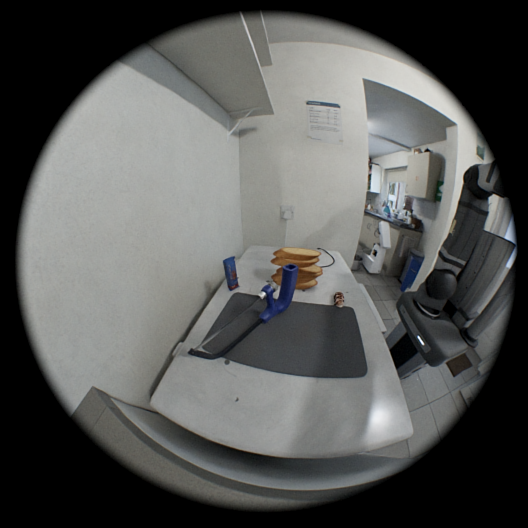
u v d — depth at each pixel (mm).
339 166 637
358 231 792
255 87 275
